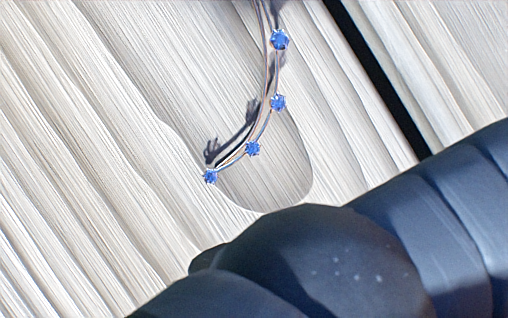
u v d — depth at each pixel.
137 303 0.261
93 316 0.255
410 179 0.119
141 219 0.264
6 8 0.254
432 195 0.118
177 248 0.268
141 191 0.265
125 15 0.270
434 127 0.319
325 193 0.293
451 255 0.116
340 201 0.295
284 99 0.279
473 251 0.116
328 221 0.114
